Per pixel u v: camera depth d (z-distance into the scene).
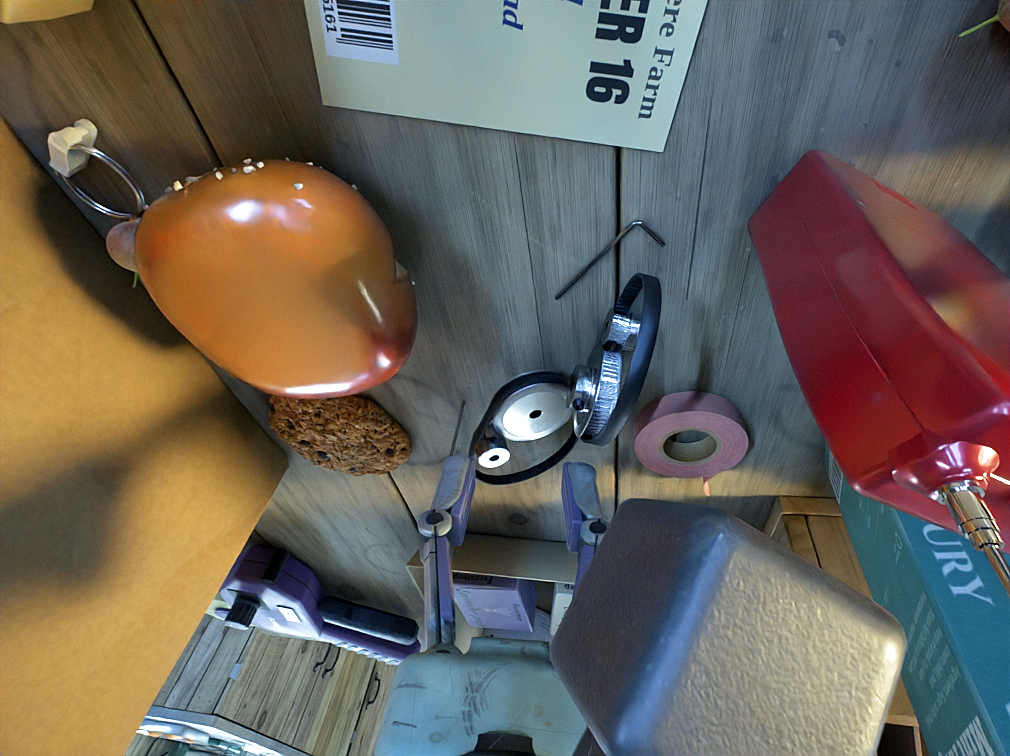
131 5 0.154
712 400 0.229
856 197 0.127
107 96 0.174
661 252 0.186
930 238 0.131
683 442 0.261
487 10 0.139
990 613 0.136
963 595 0.141
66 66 0.169
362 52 0.151
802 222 0.137
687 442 0.261
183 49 0.160
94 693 0.207
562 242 0.189
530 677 0.112
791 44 0.136
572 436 0.267
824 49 0.136
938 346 0.086
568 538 0.176
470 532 0.369
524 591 0.367
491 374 0.246
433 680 0.110
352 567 0.451
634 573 0.050
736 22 0.134
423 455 0.306
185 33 0.156
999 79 0.135
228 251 0.149
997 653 0.130
